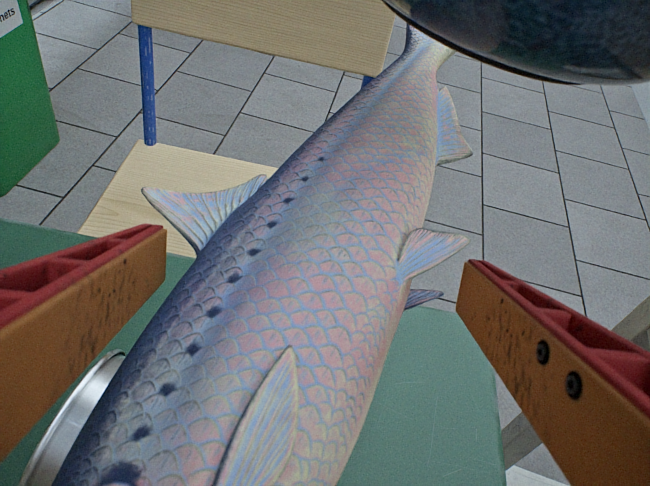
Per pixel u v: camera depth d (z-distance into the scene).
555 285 1.476
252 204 0.123
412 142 0.135
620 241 1.665
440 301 1.358
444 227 1.560
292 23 0.718
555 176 1.852
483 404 0.340
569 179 1.855
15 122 1.294
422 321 0.378
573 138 2.057
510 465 0.873
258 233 0.112
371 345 0.099
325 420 0.088
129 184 0.795
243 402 0.085
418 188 0.125
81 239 0.373
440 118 0.152
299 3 0.700
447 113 0.155
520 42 0.080
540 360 0.073
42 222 1.302
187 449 0.081
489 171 1.801
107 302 0.079
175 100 1.755
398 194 0.119
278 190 0.123
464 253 1.499
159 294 0.353
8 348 0.054
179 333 0.097
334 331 0.095
